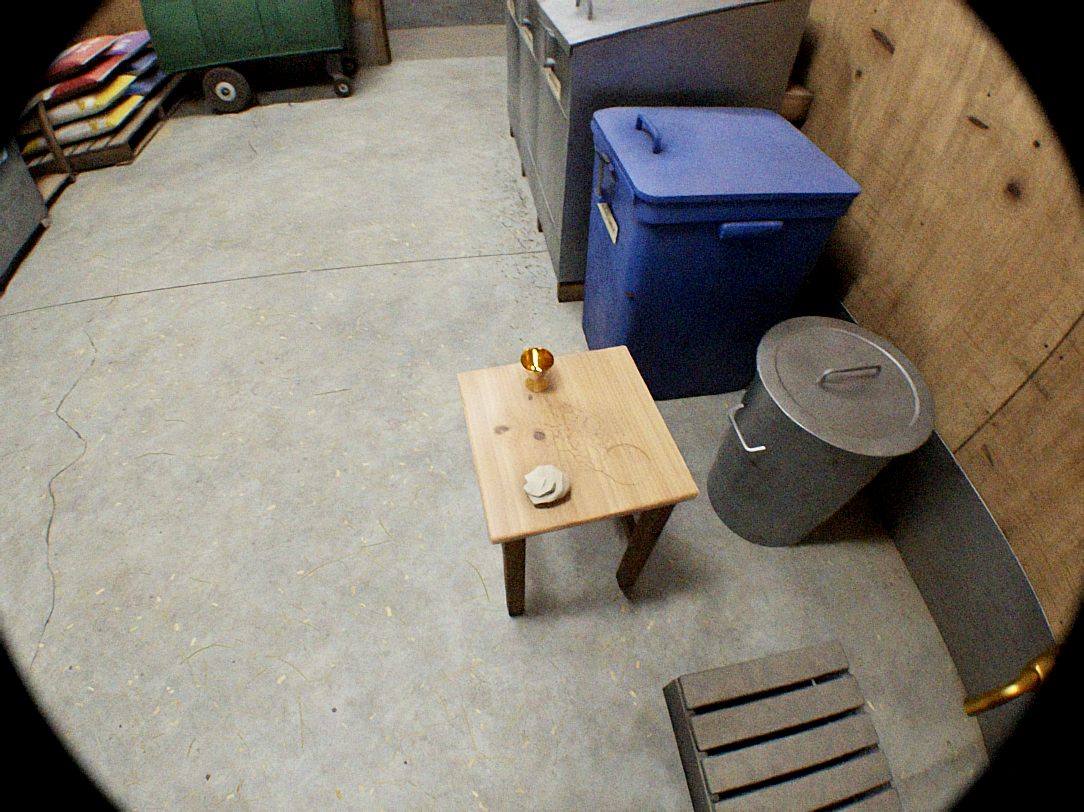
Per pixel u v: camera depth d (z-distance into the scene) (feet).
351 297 5.815
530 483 2.504
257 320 5.551
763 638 3.544
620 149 3.460
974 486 3.190
